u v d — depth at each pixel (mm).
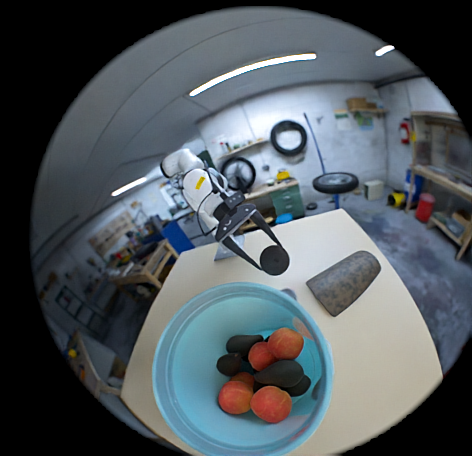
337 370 222
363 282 375
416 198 1355
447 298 447
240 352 281
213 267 772
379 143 1807
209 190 297
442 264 679
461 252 477
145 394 198
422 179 1133
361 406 109
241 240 883
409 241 1147
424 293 664
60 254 1050
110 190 2030
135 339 1289
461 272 434
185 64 437
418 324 186
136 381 243
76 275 1442
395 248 1200
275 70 914
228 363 237
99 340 1248
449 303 403
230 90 1199
